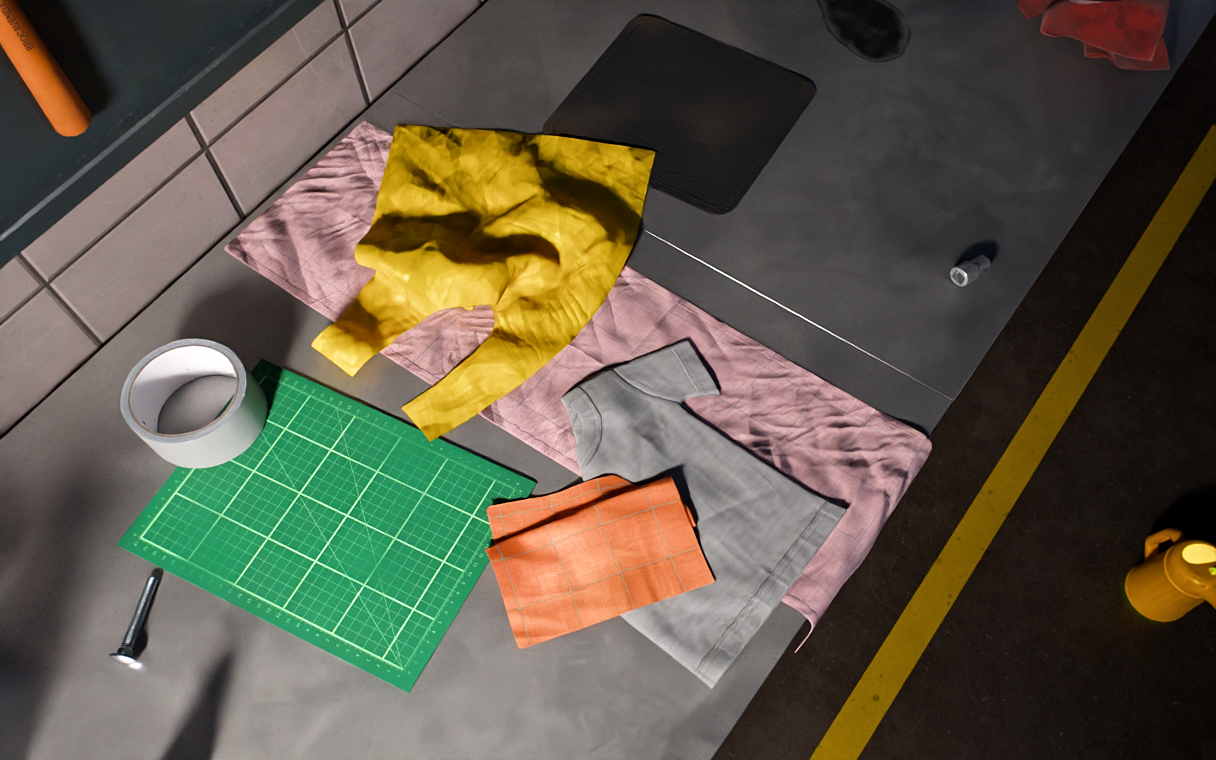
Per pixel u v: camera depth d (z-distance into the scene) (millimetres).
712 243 1148
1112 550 1908
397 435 1040
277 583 973
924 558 1899
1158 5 1229
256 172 1163
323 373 1074
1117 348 2095
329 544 990
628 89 1242
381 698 930
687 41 1276
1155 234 2218
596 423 1040
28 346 1030
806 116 1229
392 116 1224
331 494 1012
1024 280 1130
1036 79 1257
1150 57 1249
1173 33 1292
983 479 1968
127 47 911
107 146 939
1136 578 1833
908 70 1262
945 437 2006
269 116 1131
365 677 938
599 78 1249
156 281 1128
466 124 1220
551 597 968
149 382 1024
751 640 955
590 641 954
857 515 1004
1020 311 2132
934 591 1871
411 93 1240
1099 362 2080
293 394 1060
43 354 1052
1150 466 1982
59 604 965
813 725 1767
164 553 985
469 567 981
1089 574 1887
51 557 985
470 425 1049
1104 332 2110
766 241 1150
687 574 973
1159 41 1240
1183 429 2017
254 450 1032
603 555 969
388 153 1199
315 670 940
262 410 1035
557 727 920
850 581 1878
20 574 977
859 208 1171
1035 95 1246
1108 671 1811
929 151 1207
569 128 1215
